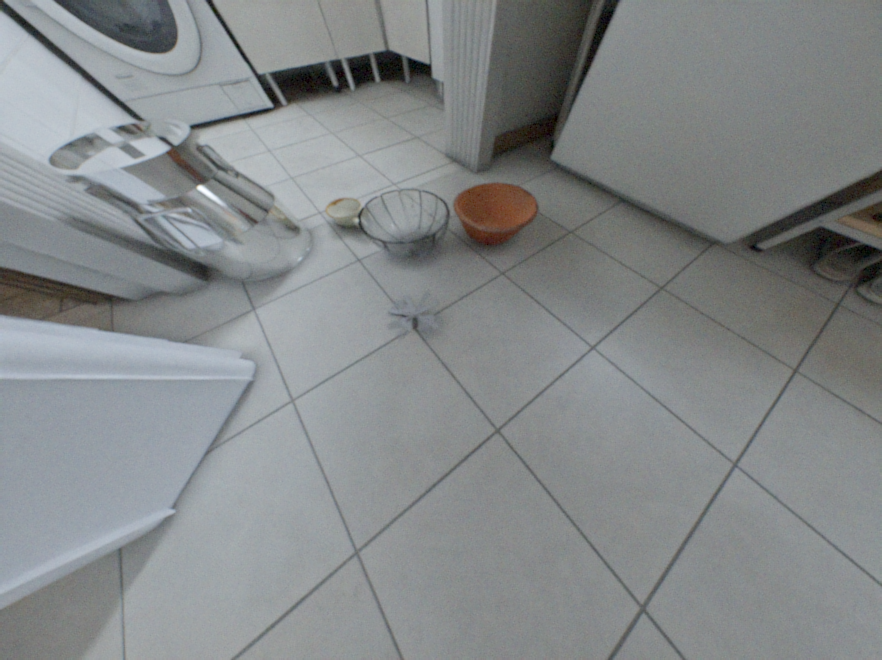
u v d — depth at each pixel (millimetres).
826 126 354
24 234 326
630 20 438
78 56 722
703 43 392
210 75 895
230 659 262
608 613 276
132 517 289
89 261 389
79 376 226
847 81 322
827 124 352
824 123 354
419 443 371
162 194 345
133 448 279
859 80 316
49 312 511
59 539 233
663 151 518
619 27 454
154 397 290
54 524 229
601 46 490
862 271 546
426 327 476
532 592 286
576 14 598
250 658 262
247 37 876
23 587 217
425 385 418
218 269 490
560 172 784
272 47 929
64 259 370
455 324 483
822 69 330
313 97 1176
